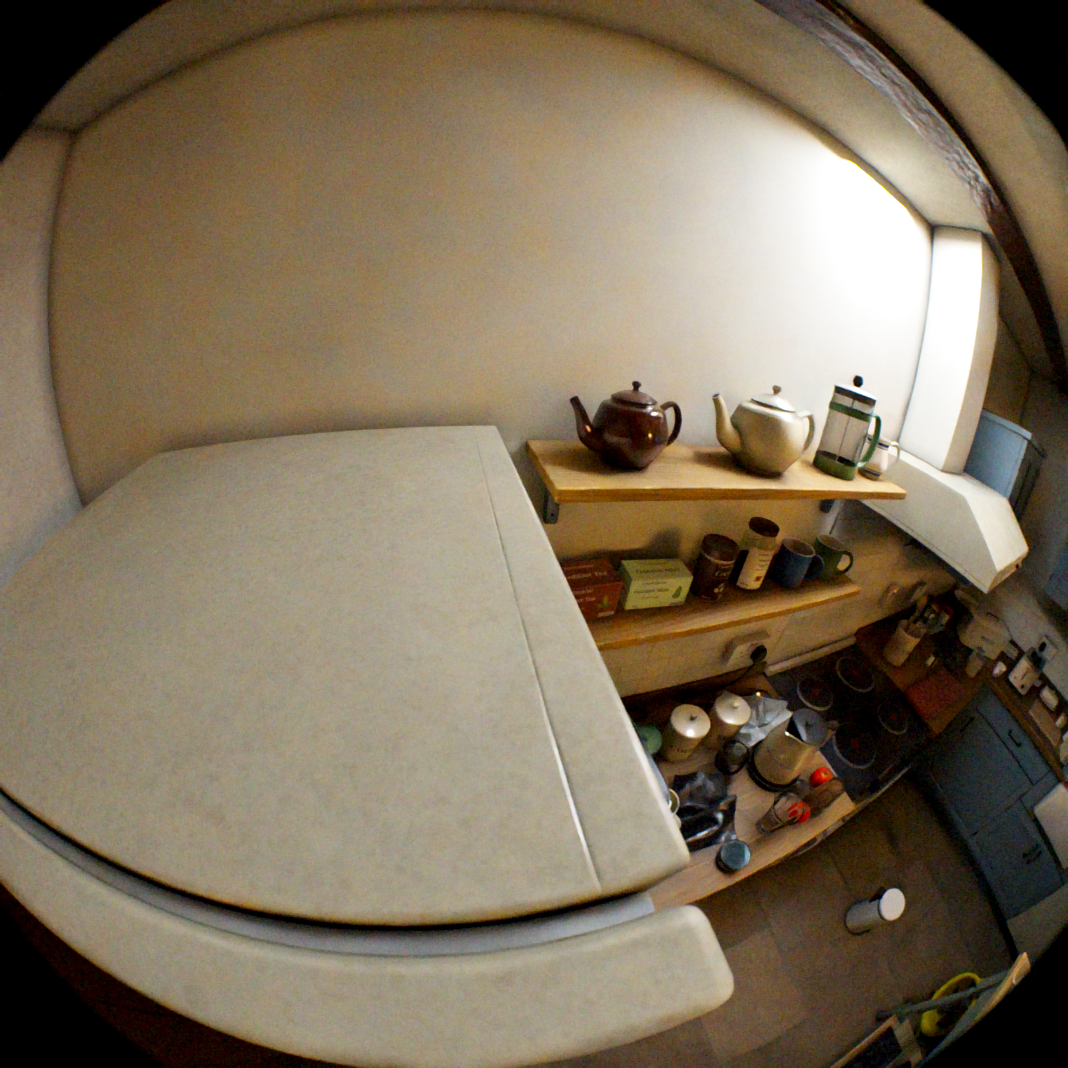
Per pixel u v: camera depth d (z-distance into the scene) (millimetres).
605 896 101
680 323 584
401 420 575
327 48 202
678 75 324
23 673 89
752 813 785
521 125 368
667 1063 427
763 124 380
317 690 163
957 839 914
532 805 129
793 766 783
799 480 601
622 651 969
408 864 102
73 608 155
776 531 708
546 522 703
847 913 868
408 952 80
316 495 344
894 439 845
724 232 505
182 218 297
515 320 535
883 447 653
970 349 532
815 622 1188
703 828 733
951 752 1186
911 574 1299
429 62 271
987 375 582
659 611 715
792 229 508
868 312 624
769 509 848
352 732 147
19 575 153
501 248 473
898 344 682
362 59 238
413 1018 51
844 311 615
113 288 298
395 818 117
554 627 219
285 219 367
